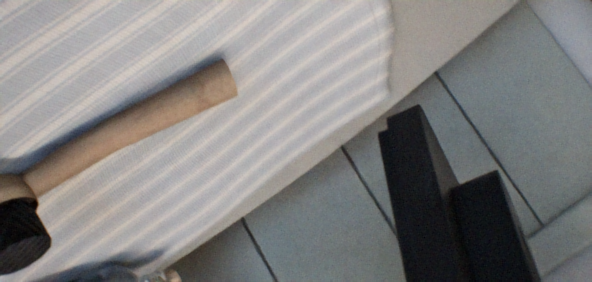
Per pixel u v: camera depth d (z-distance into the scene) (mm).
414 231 107
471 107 671
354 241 648
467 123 667
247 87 400
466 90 676
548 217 637
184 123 393
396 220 111
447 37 498
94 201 405
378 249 644
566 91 666
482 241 111
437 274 101
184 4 315
